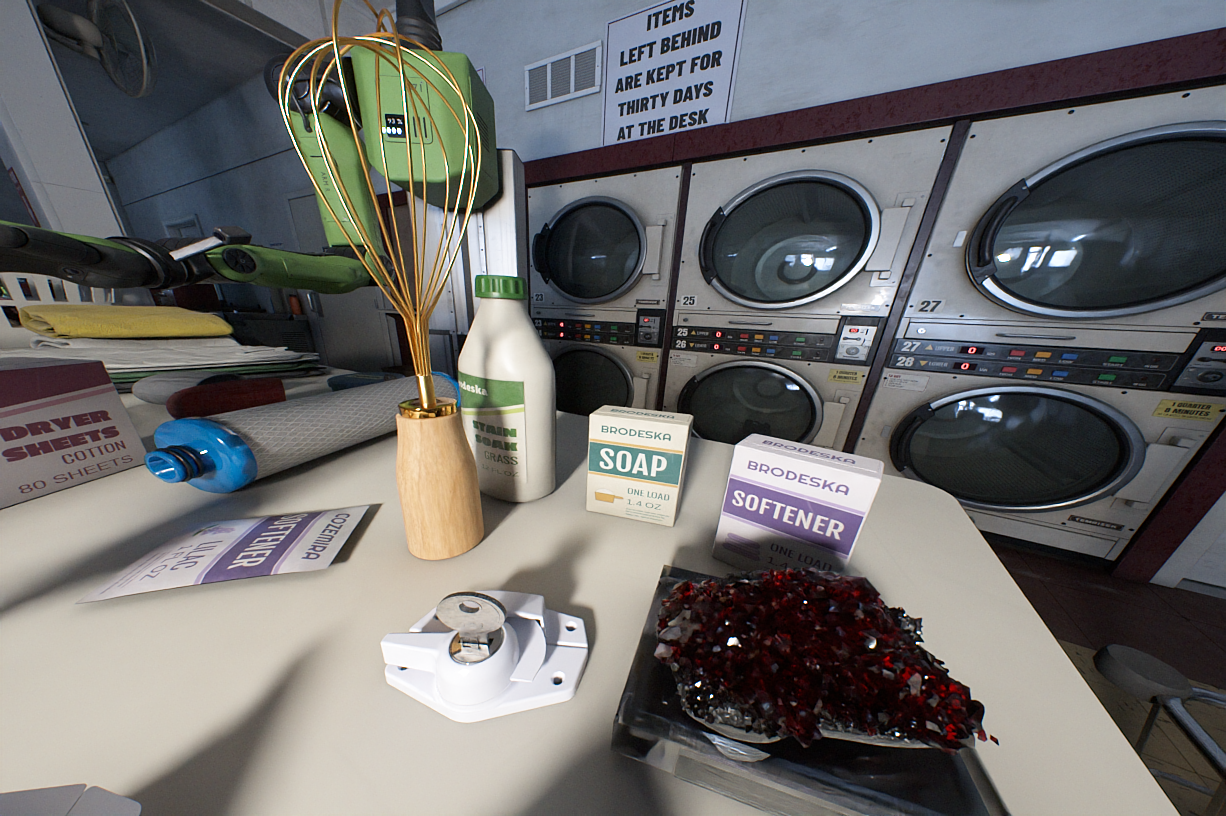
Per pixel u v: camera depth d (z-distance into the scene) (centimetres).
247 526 20.8
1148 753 71.7
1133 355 107.4
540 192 182.0
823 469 16.1
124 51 150.5
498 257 82.8
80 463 26.0
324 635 15.2
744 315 164.8
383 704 12.6
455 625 12.4
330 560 18.9
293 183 280.5
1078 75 95.8
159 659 13.9
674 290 166.7
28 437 23.6
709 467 33.9
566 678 13.3
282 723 11.9
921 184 117.4
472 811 10.1
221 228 38.8
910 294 127.4
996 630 16.9
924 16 107.6
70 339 66.8
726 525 19.9
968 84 105.0
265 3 162.7
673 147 145.9
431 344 89.7
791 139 127.7
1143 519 117.1
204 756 11.0
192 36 226.0
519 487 25.4
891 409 140.2
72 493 24.9
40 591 16.7
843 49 117.7
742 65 131.0
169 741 11.3
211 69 258.1
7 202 405.6
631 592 18.2
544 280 190.6
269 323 312.7
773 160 133.6
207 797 10.1
